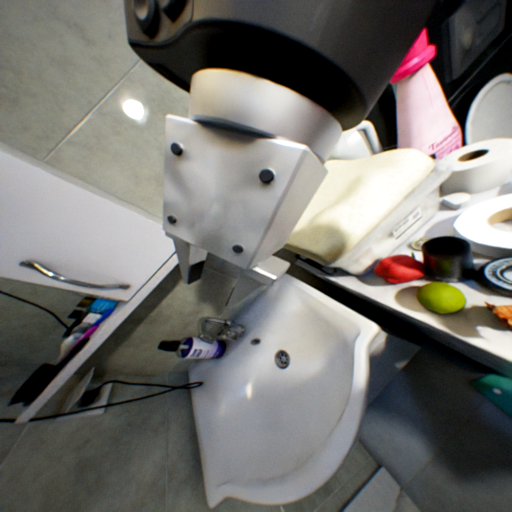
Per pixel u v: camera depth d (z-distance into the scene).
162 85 0.335
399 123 0.406
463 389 0.709
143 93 0.328
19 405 0.384
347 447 0.296
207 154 0.072
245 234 0.082
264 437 0.440
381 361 0.566
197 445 0.479
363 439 0.798
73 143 0.315
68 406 0.399
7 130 0.279
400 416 0.770
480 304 0.291
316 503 0.490
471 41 0.482
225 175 0.072
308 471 0.308
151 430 0.459
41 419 0.355
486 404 0.657
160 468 0.402
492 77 0.611
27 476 0.310
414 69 0.319
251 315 0.635
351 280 0.464
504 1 0.476
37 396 0.340
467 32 0.462
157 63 0.073
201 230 0.093
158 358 0.593
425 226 0.426
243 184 0.071
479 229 0.314
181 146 0.075
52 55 0.269
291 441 0.398
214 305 0.608
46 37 0.261
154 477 0.384
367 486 0.601
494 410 0.640
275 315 0.588
